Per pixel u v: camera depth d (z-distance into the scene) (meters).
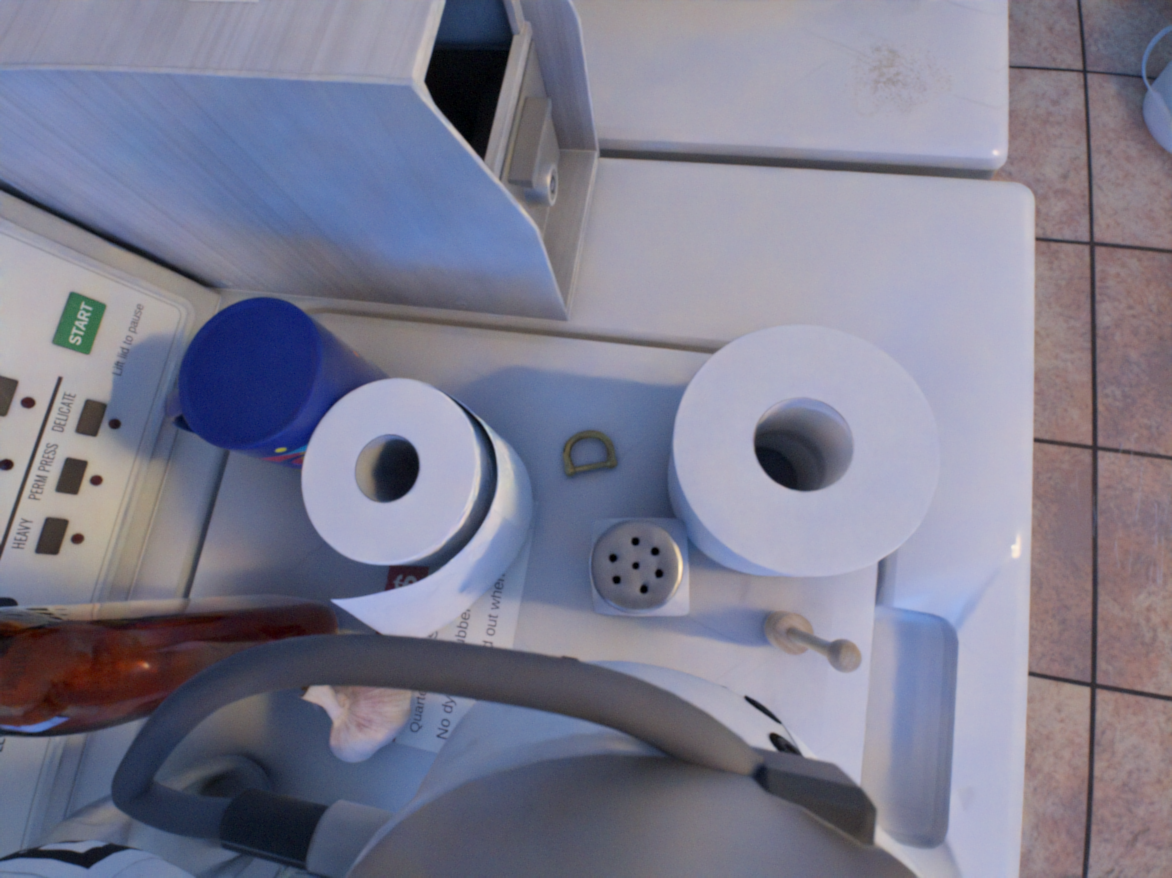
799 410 0.266
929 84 0.379
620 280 0.383
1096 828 1.004
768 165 0.405
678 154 0.411
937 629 0.323
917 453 0.236
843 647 0.217
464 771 0.064
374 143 0.235
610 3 0.434
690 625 0.330
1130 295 1.188
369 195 0.273
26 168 0.301
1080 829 1.008
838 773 0.060
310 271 0.373
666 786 0.054
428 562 0.303
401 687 0.063
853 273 0.360
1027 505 0.318
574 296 0.386
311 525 0.379
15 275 0.327
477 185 0.251
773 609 0.325
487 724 0.095
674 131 0.402
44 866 0.108
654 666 0.110
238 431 0.289
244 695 0.071
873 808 0.055
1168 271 1.185
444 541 0.278
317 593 0.369
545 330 0.389
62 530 0.351
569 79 0.341
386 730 0.312
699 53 0.412
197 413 0.295
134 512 0.389
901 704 0.322
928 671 0.322
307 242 0.333
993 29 0.381
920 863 0.289
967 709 0.300
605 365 0.371
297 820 0.088
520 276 0.330
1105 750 1.028
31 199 0.337
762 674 0.318
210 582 0.382
